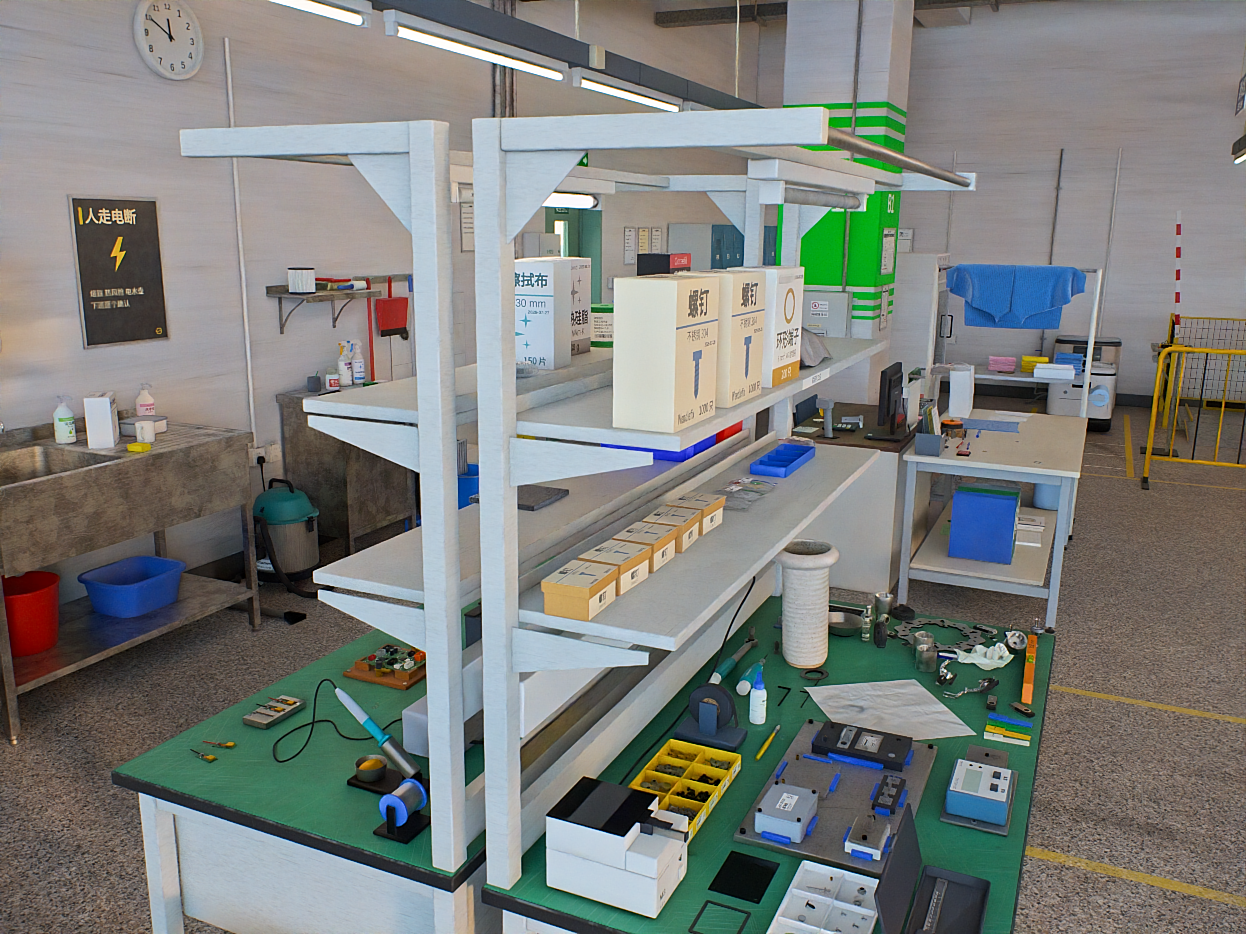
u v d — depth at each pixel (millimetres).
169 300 4732
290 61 5253
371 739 2040
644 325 1363
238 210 5022
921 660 2382
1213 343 10452
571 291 2149
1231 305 10321
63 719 3770
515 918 1614
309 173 5461
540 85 7499
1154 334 10656
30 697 3940
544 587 1486
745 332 1610
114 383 4514
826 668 2398
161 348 4720
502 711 1517
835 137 1264
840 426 5410
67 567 4400
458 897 1674
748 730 2097
